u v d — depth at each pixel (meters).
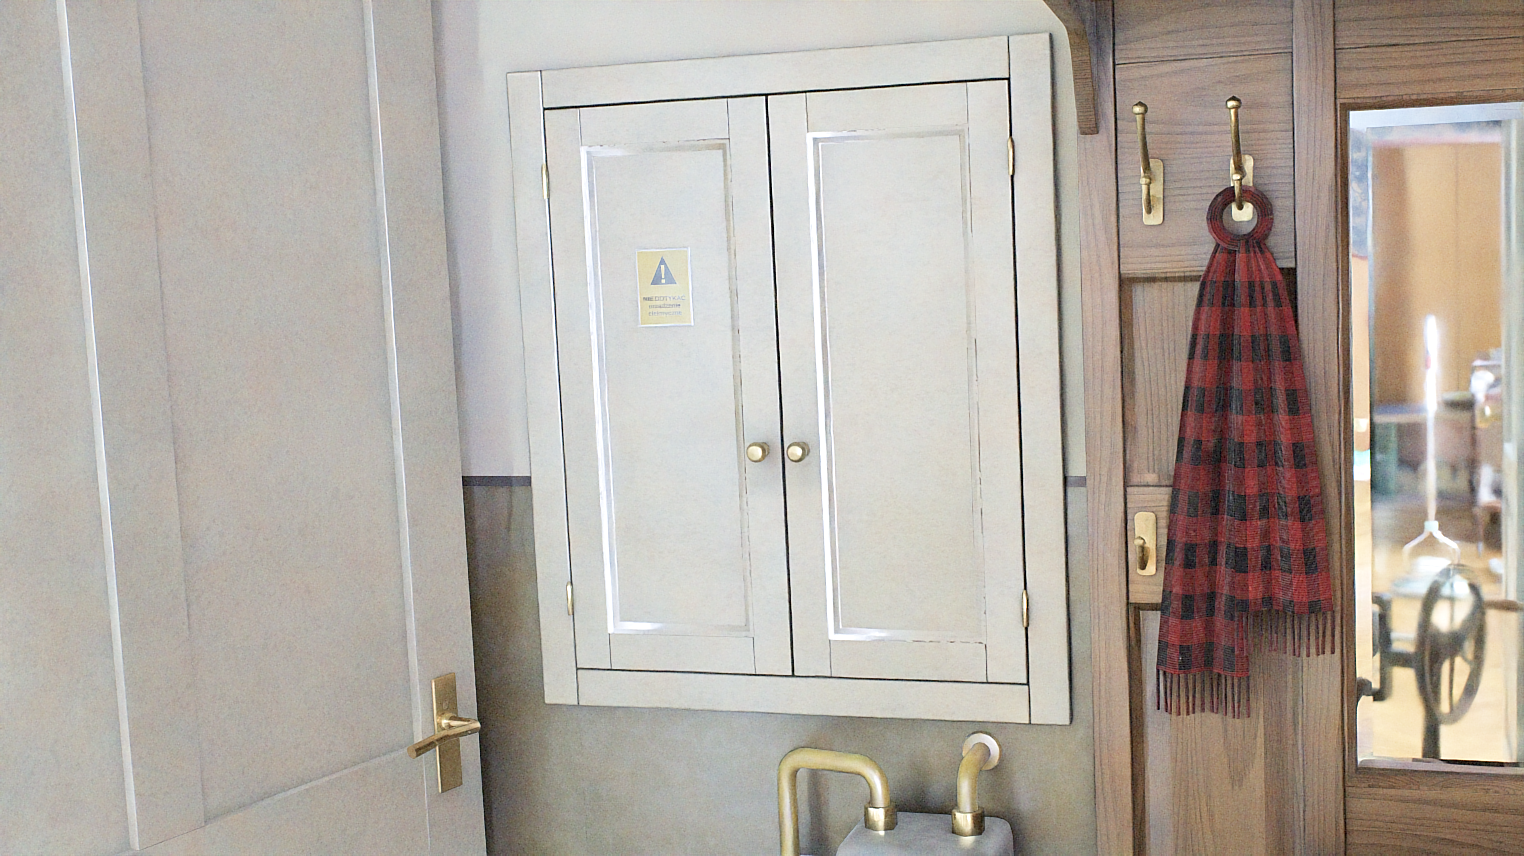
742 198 2.379
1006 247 2.282
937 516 2.360
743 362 2.405
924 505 2.363
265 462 2.194
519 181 2.473
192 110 2.095
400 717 2.389
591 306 2.463
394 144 2.336
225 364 2.142
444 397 2.421
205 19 2.107
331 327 2.275
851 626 2.413
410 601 2.384
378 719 2.356
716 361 2.426
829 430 2.388
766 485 2.416
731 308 2.409
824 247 2.363
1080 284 2.276
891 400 2.360
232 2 2.138
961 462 2.342
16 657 1.926
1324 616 2.144
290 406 2.224
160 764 2.063
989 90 2.265
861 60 2.312
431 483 2.405
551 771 2.581
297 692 2.244
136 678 2.034
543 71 2.444
